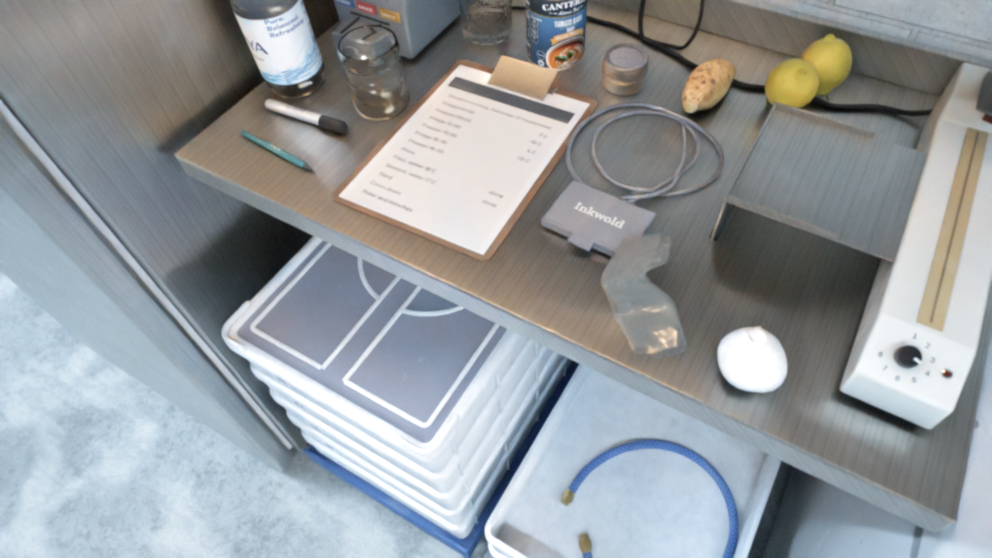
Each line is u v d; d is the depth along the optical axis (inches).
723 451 48.87
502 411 43.17
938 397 22.11
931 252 24.70
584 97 35.27
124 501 59.30
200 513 58.37
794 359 25.52
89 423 64.07
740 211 30.15
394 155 33.14
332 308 40.09
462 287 28.26
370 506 58.10
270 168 33.20
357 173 32.54
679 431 49.94
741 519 45.90
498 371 38.67
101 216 33.17
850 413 24.10
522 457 53.51
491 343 38.13
